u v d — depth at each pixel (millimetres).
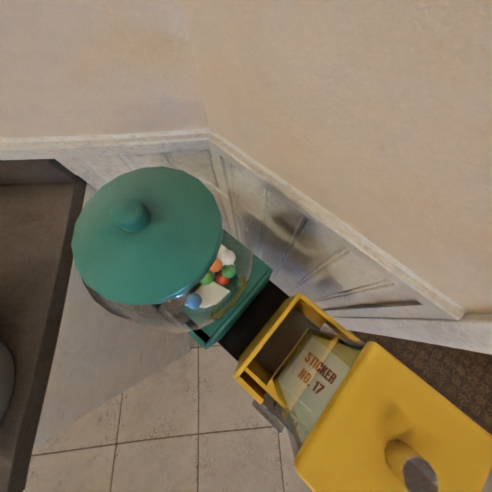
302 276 677
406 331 435
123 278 166
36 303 388
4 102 322
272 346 505
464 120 151
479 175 169
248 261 401
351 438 146
